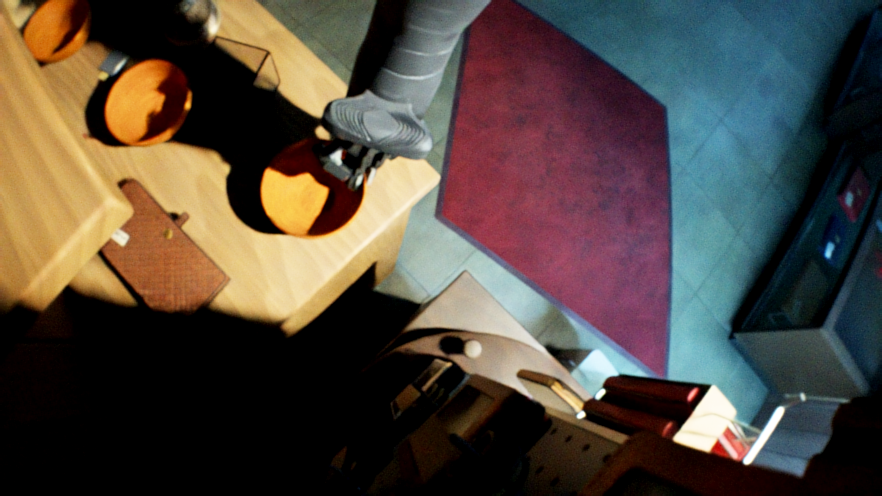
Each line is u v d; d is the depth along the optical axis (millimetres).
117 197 152
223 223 558
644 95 1695
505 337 655
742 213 1678
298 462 632
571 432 270
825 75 1923
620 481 101
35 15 512
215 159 570
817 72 1914
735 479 71
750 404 1550
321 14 1579
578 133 1622
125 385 484
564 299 1512
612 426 293
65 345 423
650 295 1557
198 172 564
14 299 134
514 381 644
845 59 1987
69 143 147
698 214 1645
